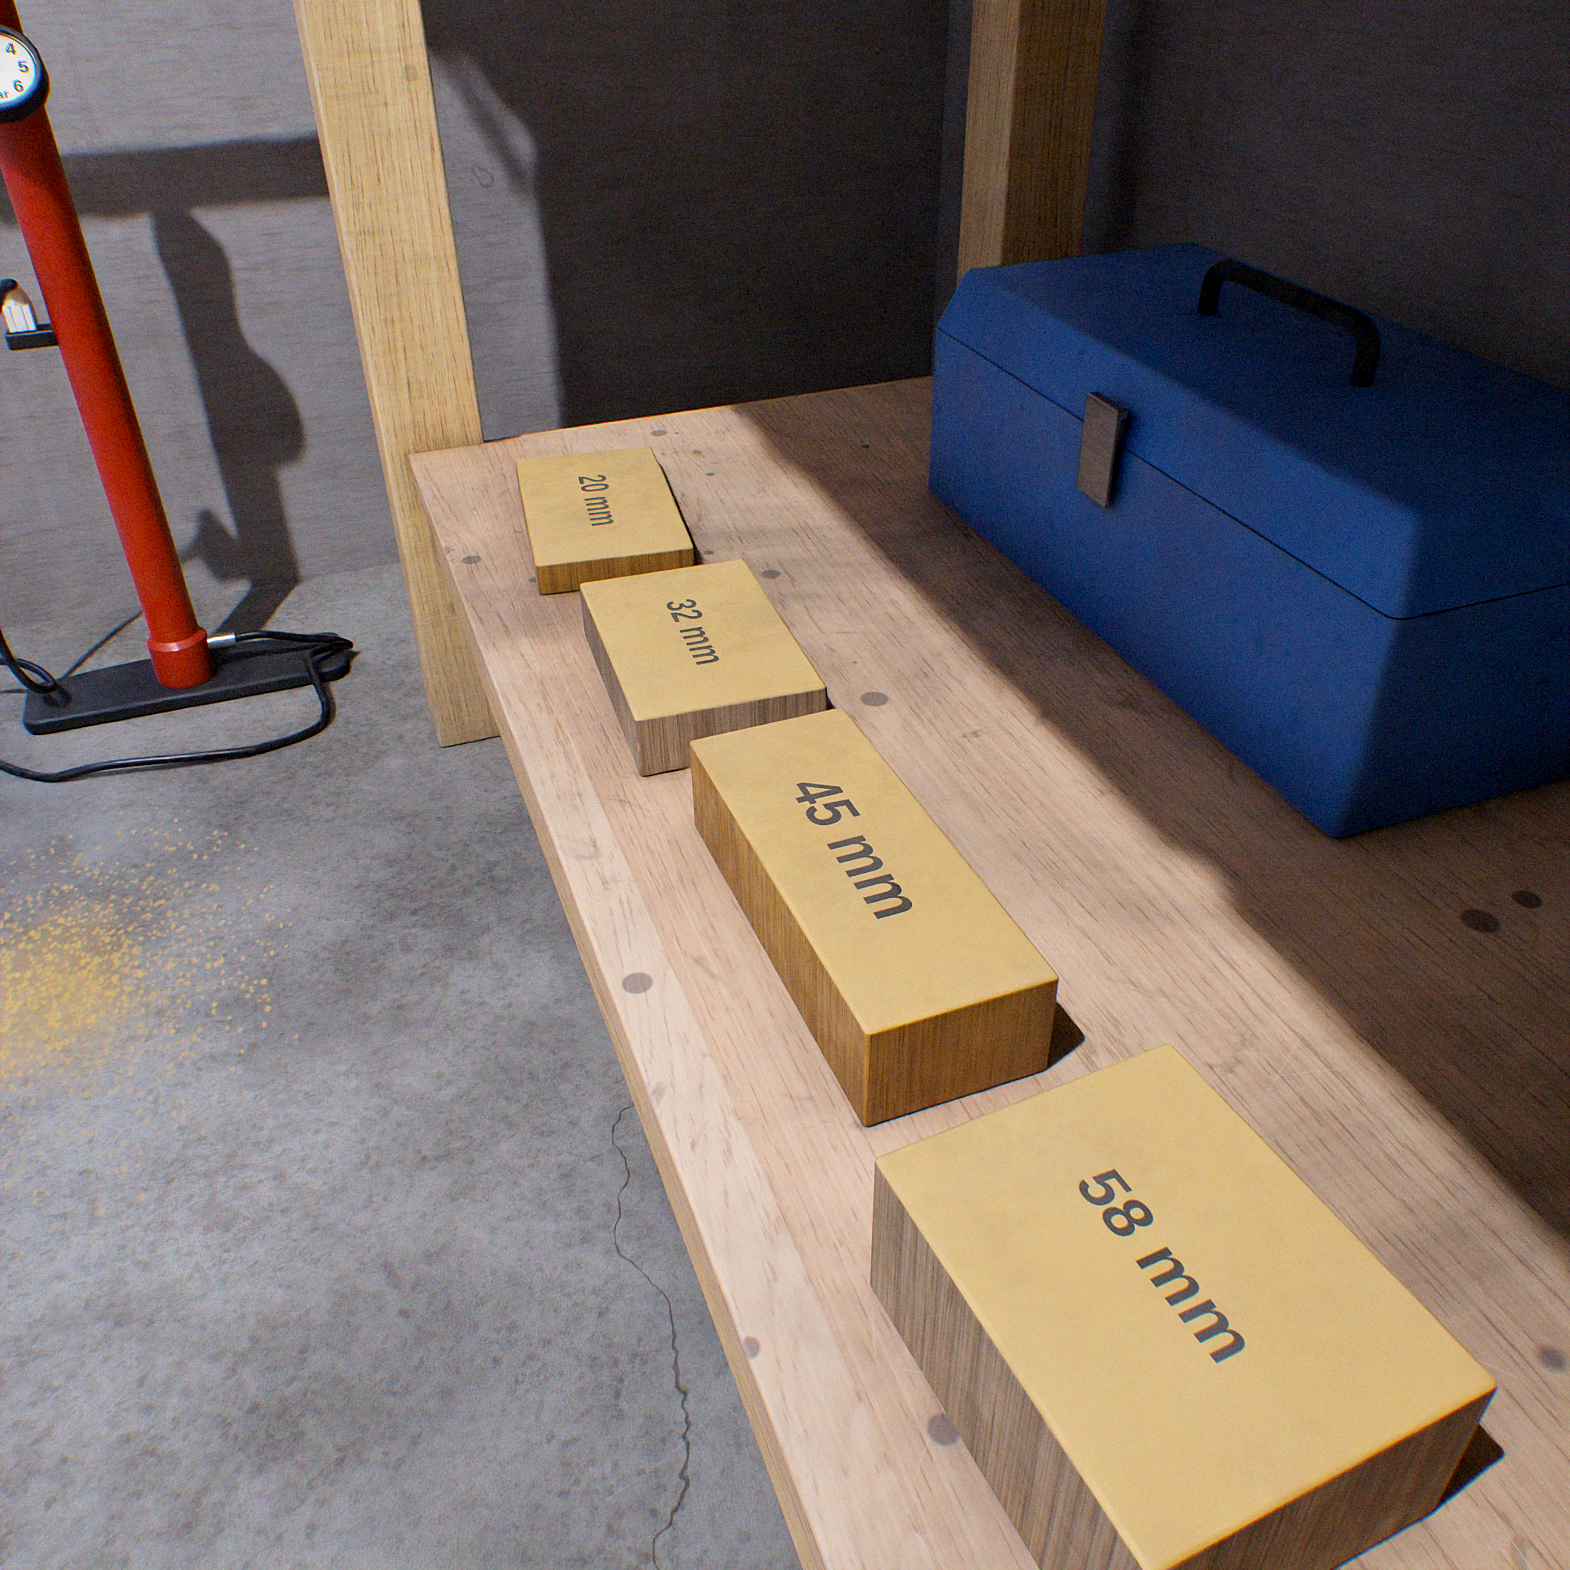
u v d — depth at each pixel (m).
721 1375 0.644
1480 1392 0.312
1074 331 0.697
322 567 1.340
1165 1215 0.352
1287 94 0.876
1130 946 0.521
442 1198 0.730
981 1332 0.330
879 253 1.360
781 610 0.748
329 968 0.880
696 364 1.358
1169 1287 0.335
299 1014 0.846
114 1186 0.741
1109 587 0.693
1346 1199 0.424
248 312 1.193
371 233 0.866
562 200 1.231
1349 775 0.553
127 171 1.106
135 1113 0.783
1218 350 0.663
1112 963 0.513
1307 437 0.569
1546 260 0.724
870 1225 0.420
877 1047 0.430
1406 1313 0.328
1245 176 0.929
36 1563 0.580
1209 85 0.944
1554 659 0.553
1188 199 0.991
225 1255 0.703
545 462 0.877
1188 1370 0.317
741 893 0.535
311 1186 0.738
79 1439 0.624
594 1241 0.706
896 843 0.503
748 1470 0.606
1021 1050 0.458
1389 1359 0.318
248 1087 0.797
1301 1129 0.447
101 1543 0.586
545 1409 0.631
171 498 1.256
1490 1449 0.359
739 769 0.545
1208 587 0.614
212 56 1.084
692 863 0.568
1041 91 0.964
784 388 1.404
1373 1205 0.422
